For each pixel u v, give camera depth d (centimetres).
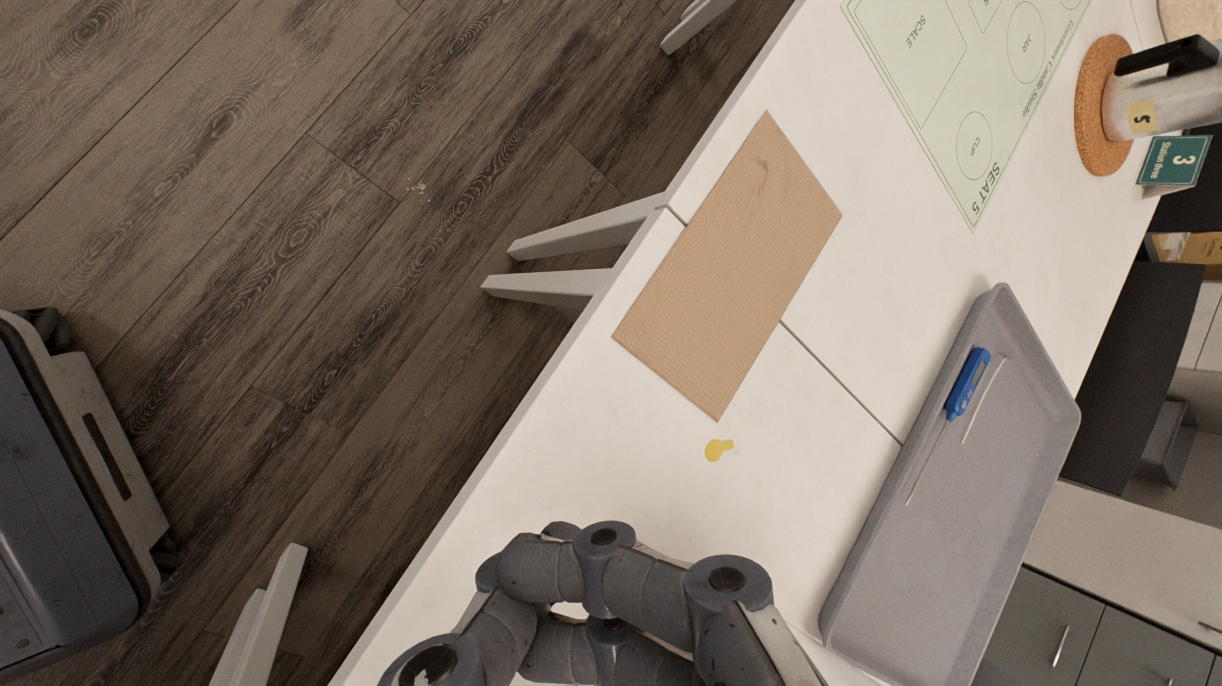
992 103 52.1
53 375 61.8
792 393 42.4
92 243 72.5
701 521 39.1
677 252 35.0
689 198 35.1
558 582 11.0
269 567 87.9
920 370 51.3
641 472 35.8
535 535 12.2
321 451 89.8
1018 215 57.5
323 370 88.5
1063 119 60.2
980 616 61.8
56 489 58.6
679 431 37.0
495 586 11.7
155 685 81.8
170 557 75.1
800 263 40.9
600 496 34.3
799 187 40.0
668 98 116.3
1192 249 227.4
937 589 57.7
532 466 31.6
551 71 102.3
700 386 37.4
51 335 66.8
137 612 65.5
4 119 67.1
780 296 40.2
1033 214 59.2
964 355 50.5
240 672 59.2
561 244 71.1
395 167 90.5
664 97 115.8
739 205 37.2
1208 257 220.9
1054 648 174.2
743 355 39.0
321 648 93.4
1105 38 61.1
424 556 29.6
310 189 84.6
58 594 57.2
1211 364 187.3
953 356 52.1
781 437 42.4
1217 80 53.4
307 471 89.1
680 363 36.2
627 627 11.4
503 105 98.5
